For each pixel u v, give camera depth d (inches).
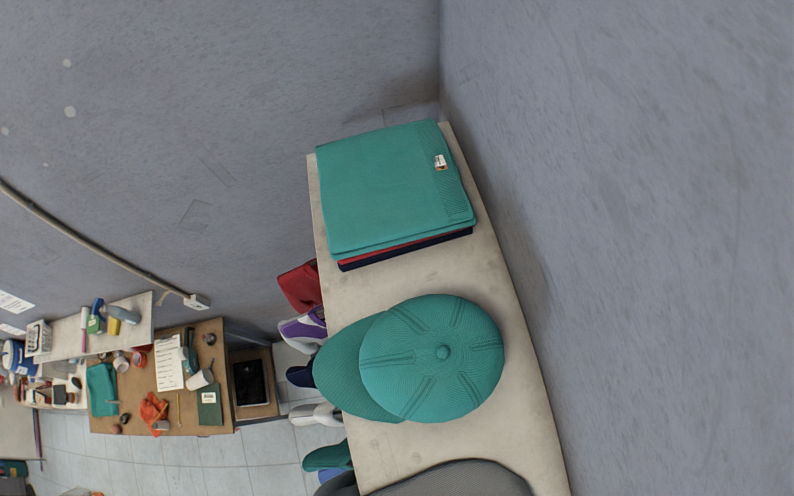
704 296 5.24
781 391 2.87
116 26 11.66
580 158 9.31
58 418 80.78
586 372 11.65
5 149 12.71
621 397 9.15
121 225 27.91
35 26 7.75
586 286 10.77
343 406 16.67
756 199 3.45
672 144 5.36
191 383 52.20
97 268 33.12
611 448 9.86
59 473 70.14
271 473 75.19
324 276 20.26
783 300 3.01
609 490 9.86
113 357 58.30
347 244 18.22
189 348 56.20
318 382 17.02
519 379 16.86
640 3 4.53
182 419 52.41
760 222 3.44
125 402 53.91
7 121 11.14
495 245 20.08
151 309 41.87
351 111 24.78
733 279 4.32
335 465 25.32
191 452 77.69
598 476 10.89
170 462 76.17
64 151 16.97
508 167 15.58
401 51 20.57
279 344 77.97
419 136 20.72
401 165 19.94
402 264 20.13
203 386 54.35
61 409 82.53
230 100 20.39
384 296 19.44
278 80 20.24
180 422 52.17
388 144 20.71
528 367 17.06
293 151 27.16
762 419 3.25
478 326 14.13
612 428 9.79
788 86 2.03
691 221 5.35
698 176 4.85
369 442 16.25
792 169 2.47
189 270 41.01
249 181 28.97
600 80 7.08
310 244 43.26
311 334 35.42
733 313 4.36
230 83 19.11
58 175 18.48
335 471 65.09
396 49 20.33
